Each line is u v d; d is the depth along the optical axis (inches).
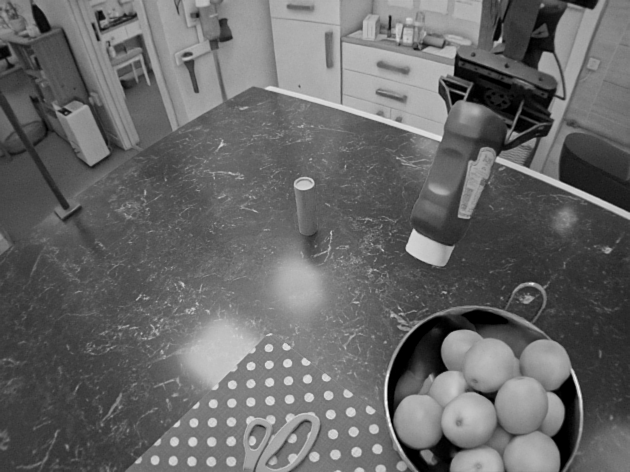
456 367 17.09
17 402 17.37
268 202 29.30
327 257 25.01
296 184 23.89
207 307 22.50
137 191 31.37
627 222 25.96
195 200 29.96
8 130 110.72
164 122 114.00
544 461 11.42
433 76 58.81
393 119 70.16
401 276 23.59
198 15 56.31
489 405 13.50
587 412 16.04
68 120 84.36
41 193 91.36
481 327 19.01
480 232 26.00
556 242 24.90
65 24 77.20
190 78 64.21
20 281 24.26
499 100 13.88
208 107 71.30
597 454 14.41
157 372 19.36
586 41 47.81
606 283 21.90
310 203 24.23
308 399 18.17
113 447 16.08
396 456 15.83
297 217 27.92
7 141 108.07
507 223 26.53
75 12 70.51
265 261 24.99
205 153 35.01
